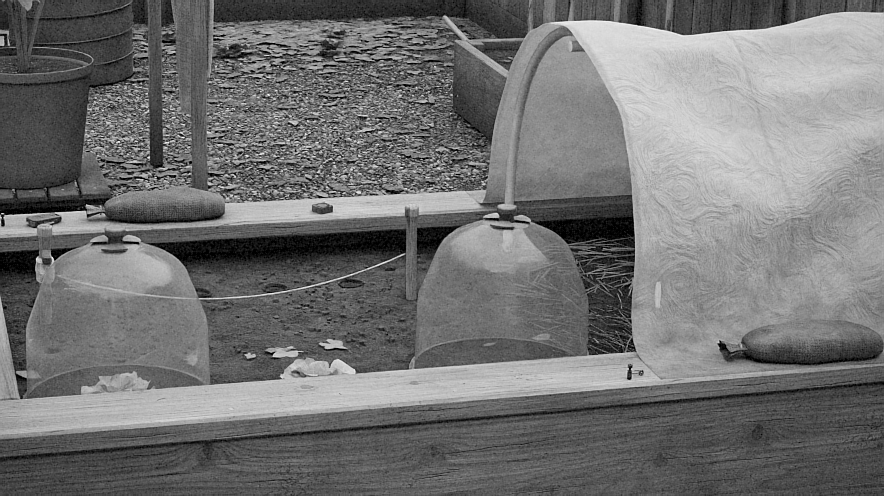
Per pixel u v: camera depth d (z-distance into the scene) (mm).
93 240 3033
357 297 3638
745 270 3204
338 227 3843
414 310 3573
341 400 2911
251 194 5751
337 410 2882
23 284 3649
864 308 3247
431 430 2944
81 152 5465
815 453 3157
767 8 5465
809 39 3444
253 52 7728
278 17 8383
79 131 5407
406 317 3541
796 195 3231
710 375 3053
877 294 3251
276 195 5767
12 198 5277
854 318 3244
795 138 3302
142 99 6908
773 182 3241
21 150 5299
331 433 2899
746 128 3301
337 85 7199
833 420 3147
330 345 3376
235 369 3264
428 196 3995
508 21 7970
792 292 3237
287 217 3822
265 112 6757
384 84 7252
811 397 3121
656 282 3150
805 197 3232
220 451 2856
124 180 5856
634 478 3073
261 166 6045
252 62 7556
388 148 6339
